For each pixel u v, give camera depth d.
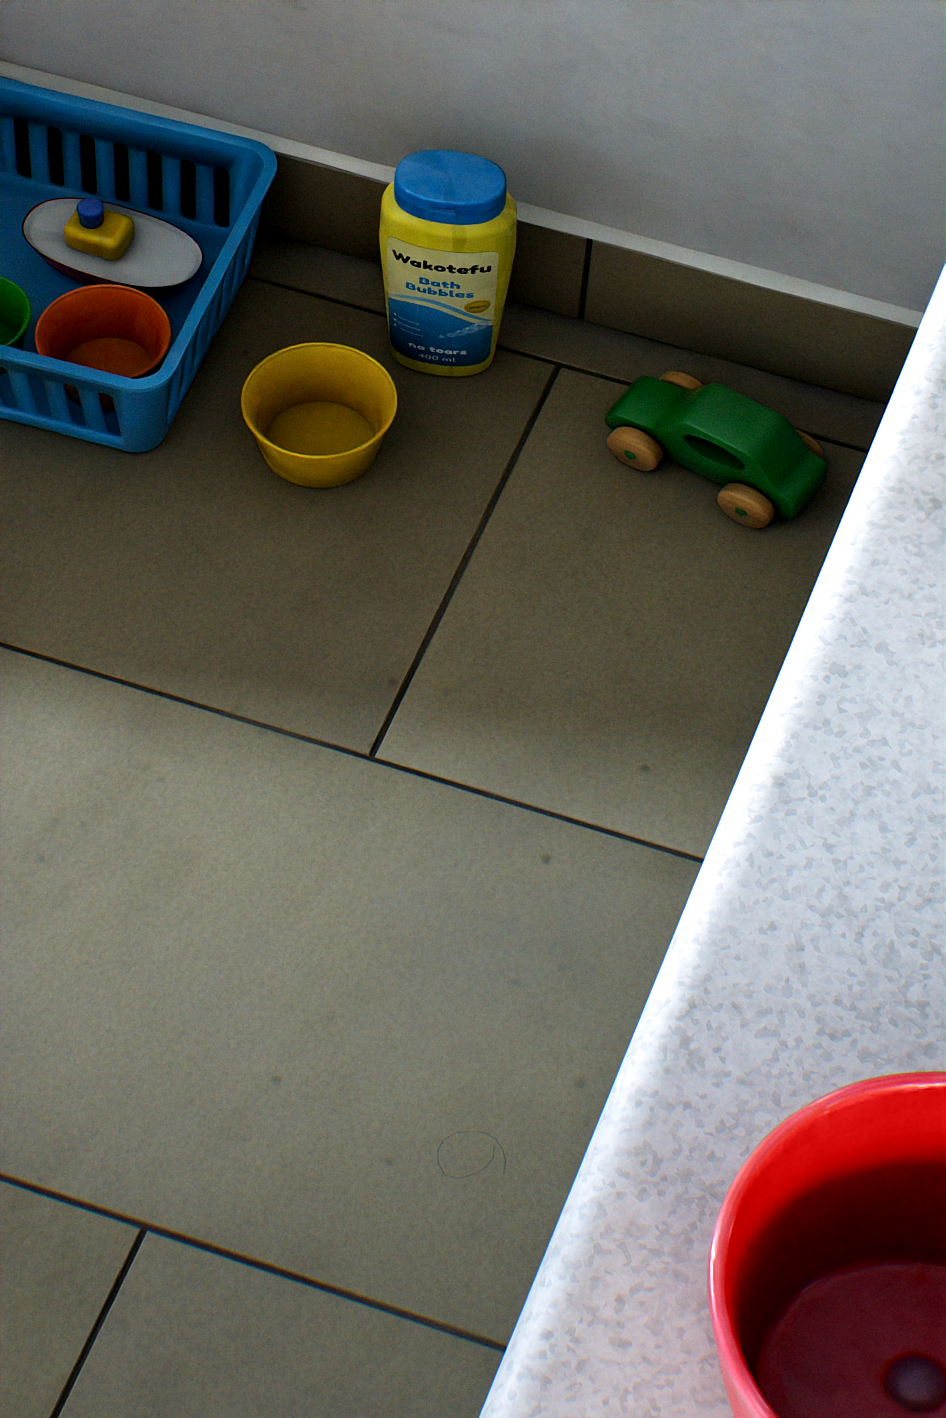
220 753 1.889
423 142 1.984
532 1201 1.736
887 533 0.951
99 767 1.883
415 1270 1.713
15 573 1.958
